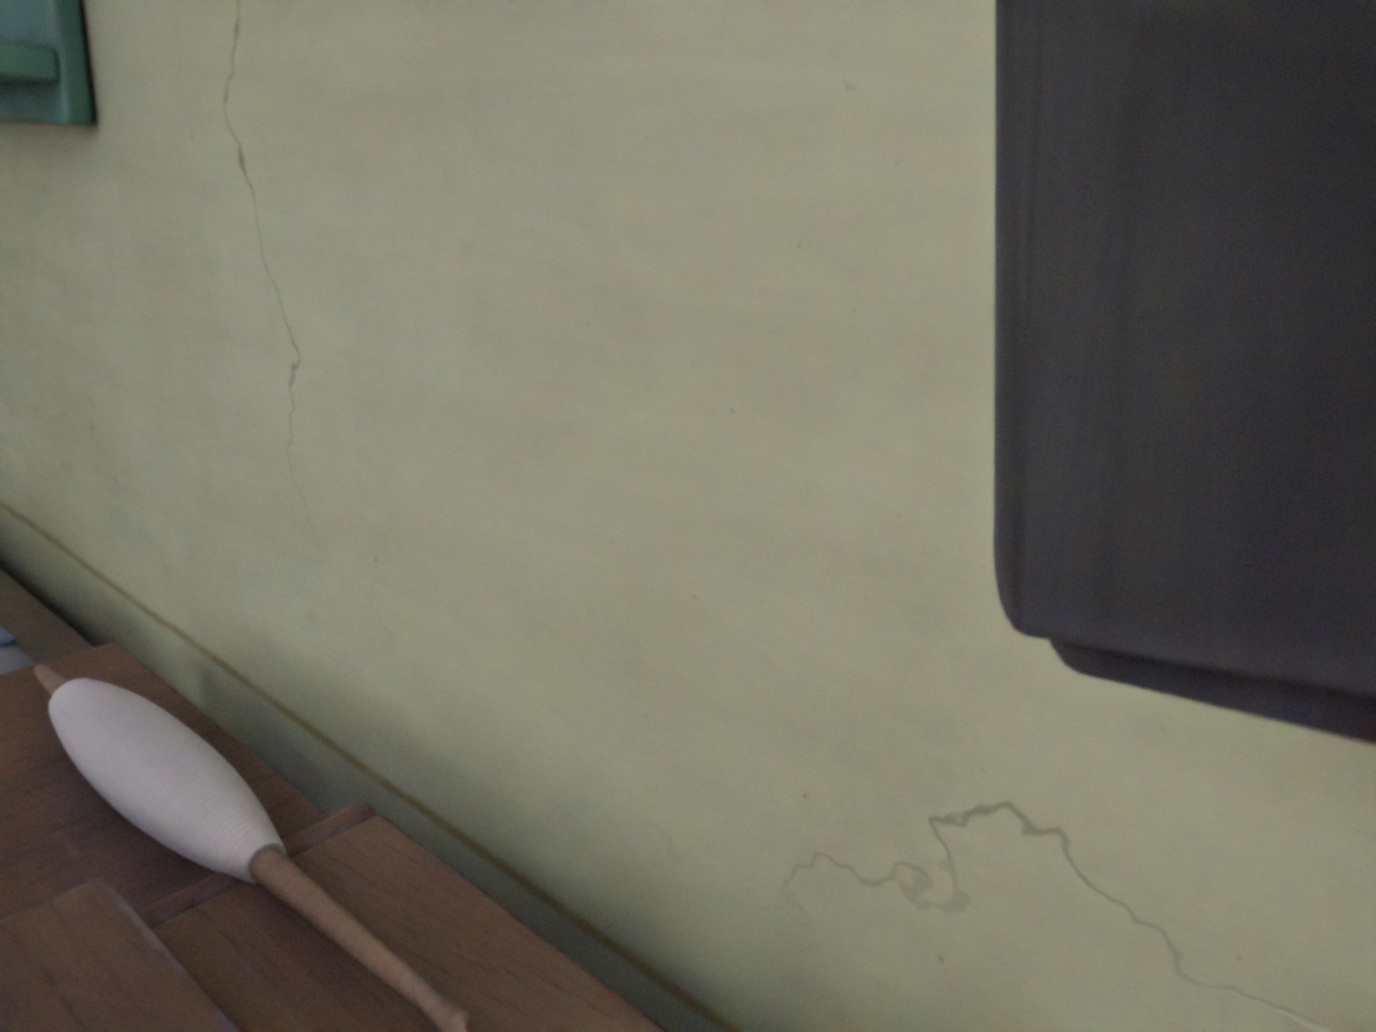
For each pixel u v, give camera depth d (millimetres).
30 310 508
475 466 294
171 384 418
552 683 293
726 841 260
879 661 217
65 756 359
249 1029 233
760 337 218
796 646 231
